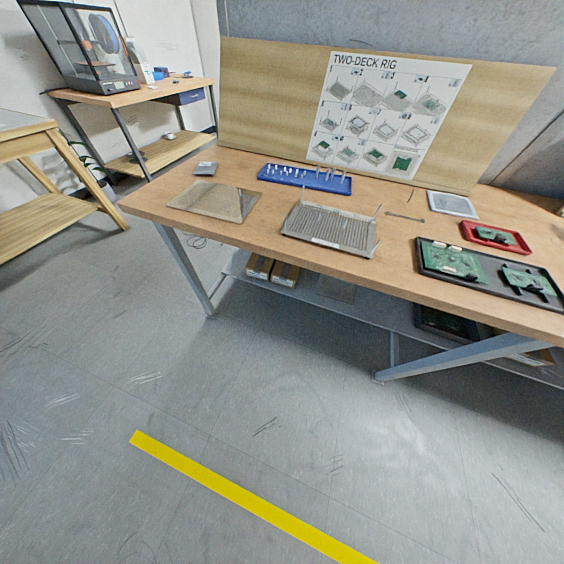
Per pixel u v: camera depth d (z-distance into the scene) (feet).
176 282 4.591
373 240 1.535
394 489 2.655
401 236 1.637
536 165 2.109
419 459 2.860
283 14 1.925
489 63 1.670
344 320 4.203
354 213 1.758
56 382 3.221
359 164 2.300
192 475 2.637
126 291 4.368
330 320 4.186
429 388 3.459
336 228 1.606
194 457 2.748
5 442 2.743
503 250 1.593
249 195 1.885
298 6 1.857
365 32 1.835
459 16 1.609
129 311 4.073
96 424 2.915
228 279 4.726
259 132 2.465
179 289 4.475
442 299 1.252
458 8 1.584
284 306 4.341
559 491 2.728
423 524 2.475
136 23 6.262
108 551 2.227
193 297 4.362
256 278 3.941
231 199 1.832
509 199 2.148
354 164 2.315
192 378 3.362
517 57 1.659
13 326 3.754
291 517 2.453
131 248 5.198
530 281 1.340
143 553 2.231
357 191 2.080
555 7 1.449
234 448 2.829
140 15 6.293
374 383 3.462
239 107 2.401
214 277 4.741
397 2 1.659
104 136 6.427
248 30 2.093
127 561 2.192
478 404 3.343
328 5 1.793
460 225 1.784
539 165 2.101
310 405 3.207
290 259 1.470
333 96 2.082
